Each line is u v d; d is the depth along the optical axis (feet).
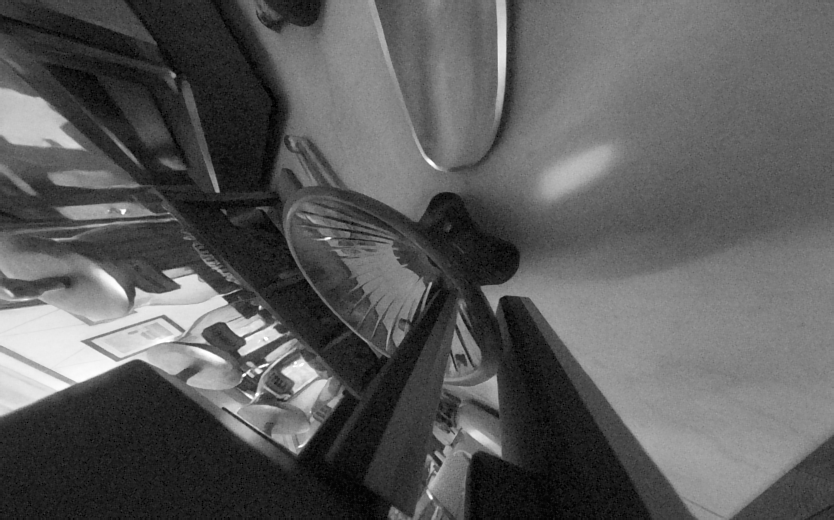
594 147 0.224
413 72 0.259
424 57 0.254
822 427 0.249
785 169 0.166
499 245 0.307
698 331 0.267
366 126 0.395
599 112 0.207
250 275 0.753
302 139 0.520
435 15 0.232
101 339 8.280
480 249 0.331
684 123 0.181
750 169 0.175
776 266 0.197
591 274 0.306
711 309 0.246
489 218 0.353
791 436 0.274
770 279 0.204
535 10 0.194
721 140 0.175
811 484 2.434
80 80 0.430
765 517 3.100
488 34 0.208
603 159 0.225
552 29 0.194
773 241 0.190
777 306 0.212
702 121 0.175
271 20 0.358
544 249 0.326
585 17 0.180
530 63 0.216
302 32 0.358
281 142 0.627
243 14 0.415
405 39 0.242
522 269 0.374
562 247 0.308
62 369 7.702
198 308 10.527
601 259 0.285
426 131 0.293
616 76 0.188
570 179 0.253
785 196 0.173
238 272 0.713
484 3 0.200
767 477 0.327
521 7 0.197
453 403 1.044
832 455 2.143
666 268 0.248
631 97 0.190
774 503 2.872
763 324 0.226
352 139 0.438
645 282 0.270
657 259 0.248
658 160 0.202
